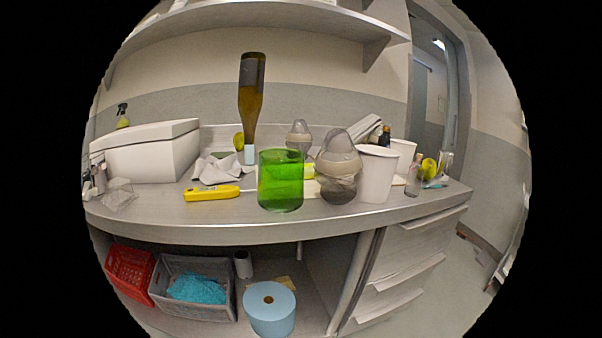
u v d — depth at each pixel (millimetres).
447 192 435
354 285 453
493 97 975
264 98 786
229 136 774
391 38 640
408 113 1016
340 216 313
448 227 508
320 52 775
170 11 319
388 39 629
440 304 772
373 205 356
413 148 542
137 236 217
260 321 471
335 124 916
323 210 330
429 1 742
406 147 538
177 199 311
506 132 896
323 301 764
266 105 799
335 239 652
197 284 671
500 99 870
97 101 385
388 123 999
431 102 2673
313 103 853
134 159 325
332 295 666
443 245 547
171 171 372
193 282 672
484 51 794
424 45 2077
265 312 499
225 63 680
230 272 785
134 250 628
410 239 438
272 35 689
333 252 667
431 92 2610
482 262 995
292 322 556
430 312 738
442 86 2647
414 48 2254
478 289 714
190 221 254
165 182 374
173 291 584
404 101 983
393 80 920
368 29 606
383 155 319
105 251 480
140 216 229
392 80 919
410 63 910
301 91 819
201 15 425
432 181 521
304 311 708
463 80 1199
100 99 413
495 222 1058
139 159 331
